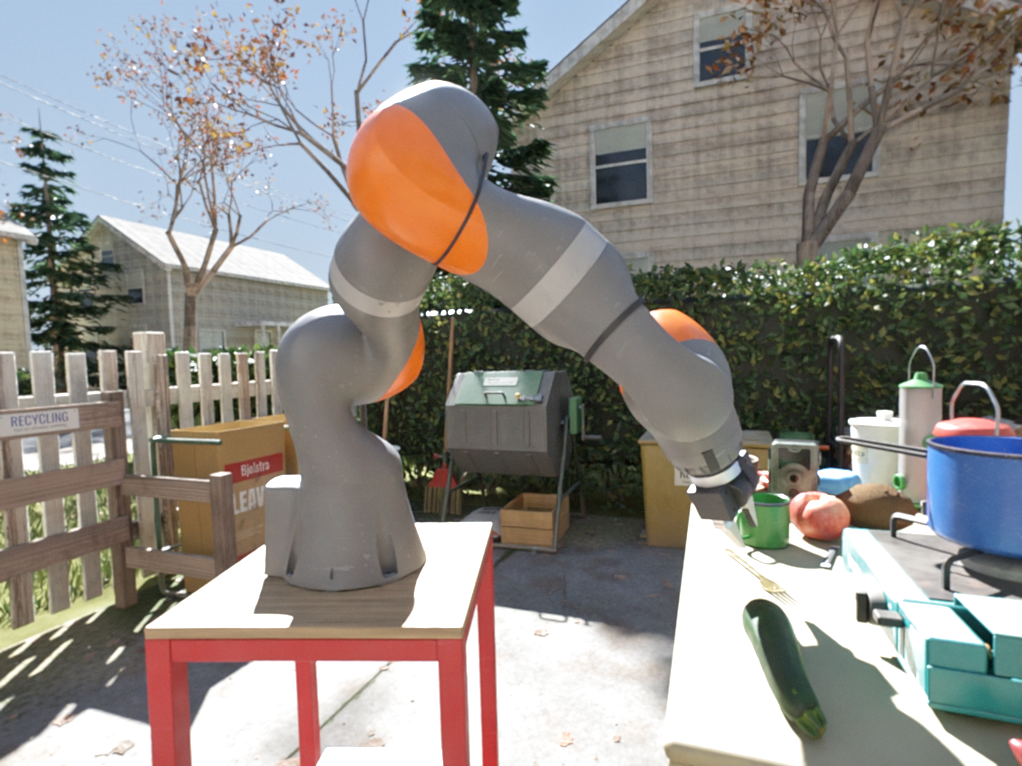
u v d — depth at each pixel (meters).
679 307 3.538
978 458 0.610
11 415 2.037
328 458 0.876
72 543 2.226
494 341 4.005
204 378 2.950
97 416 2.311
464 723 0.741
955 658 0.500
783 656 0.541
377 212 0.569
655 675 1.832
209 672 1.920
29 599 2.219
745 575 0.839
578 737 1.545
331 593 0.849
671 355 0.602
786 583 0.806
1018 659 0.482
